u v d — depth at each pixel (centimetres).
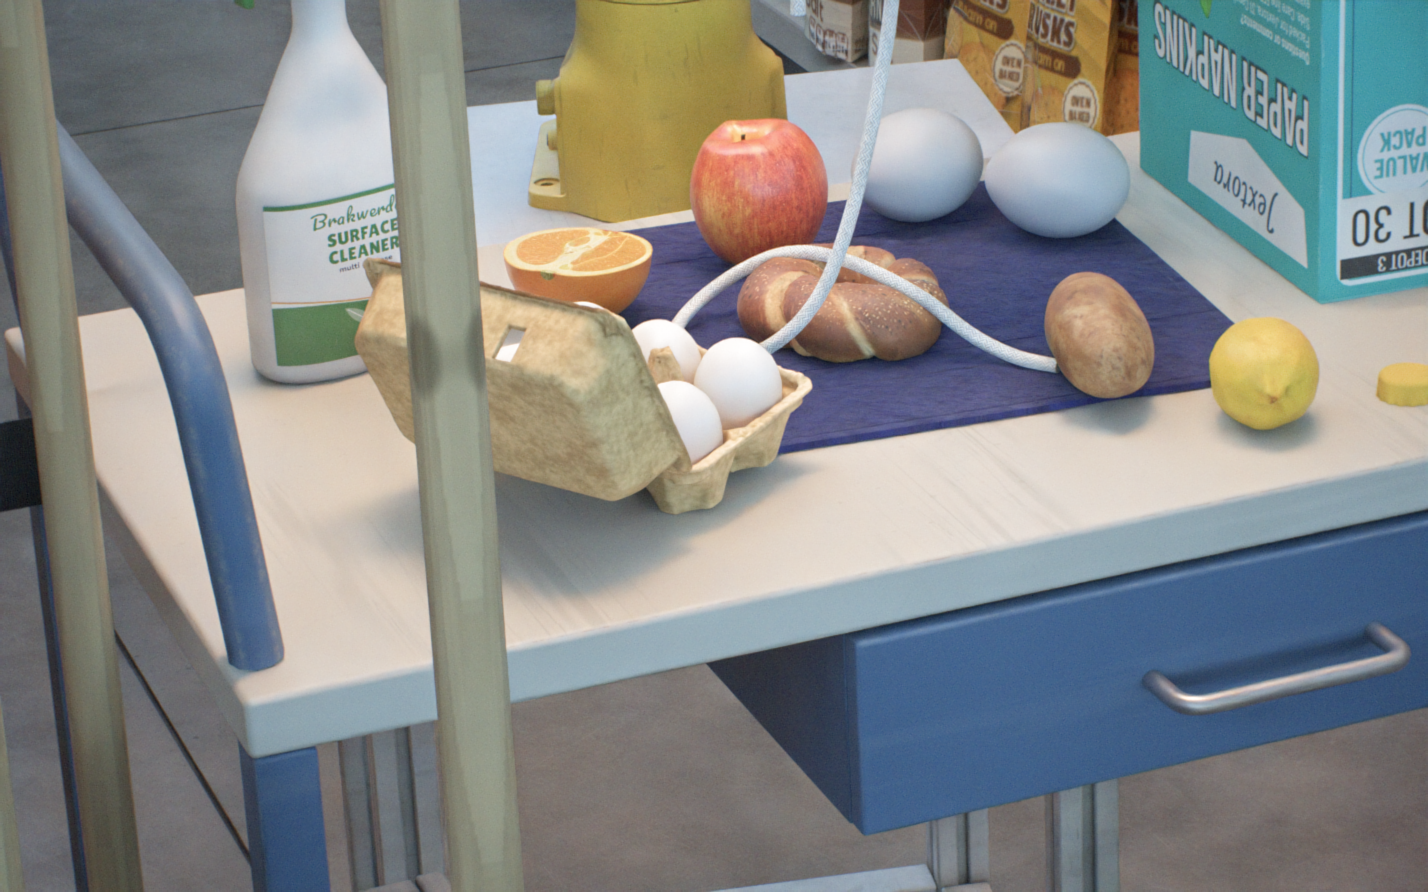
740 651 189.7
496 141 277.4
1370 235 217.9
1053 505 196.5
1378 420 204.1
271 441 208.2
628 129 259.8
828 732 197.2
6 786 133.7
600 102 260.3
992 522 195.1
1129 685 197.8
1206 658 198.9
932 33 467.8
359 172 211.9
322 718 183.0
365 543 196.2
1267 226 223.2
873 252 218.5
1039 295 220.5
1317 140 215.4
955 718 194.8
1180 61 230.9
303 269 212.1
